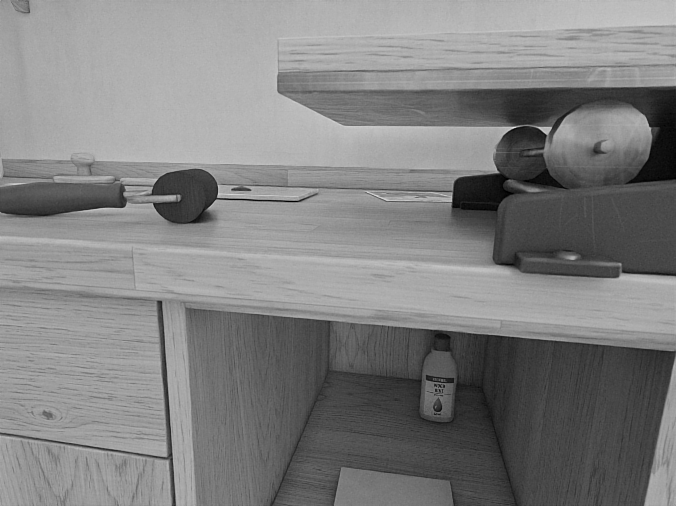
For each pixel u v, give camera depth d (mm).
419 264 225
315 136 816
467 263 224
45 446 354
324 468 608
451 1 726
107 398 332
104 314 316
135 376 323
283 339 550
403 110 328
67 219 347
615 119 244
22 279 274
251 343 437
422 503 541
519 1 707
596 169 251
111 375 327
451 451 650
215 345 354
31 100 910
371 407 761
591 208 207
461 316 226
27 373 341
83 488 356
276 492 562
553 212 211
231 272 245
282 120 821
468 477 597
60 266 266
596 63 226
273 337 508
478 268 220
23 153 941
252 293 246
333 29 770
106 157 906
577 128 249
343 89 249
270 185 832
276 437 546
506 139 426
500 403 678
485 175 486
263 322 469
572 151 252
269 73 807
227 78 823
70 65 877
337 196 627
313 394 757
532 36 228
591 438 350
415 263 226
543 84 230
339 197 610
